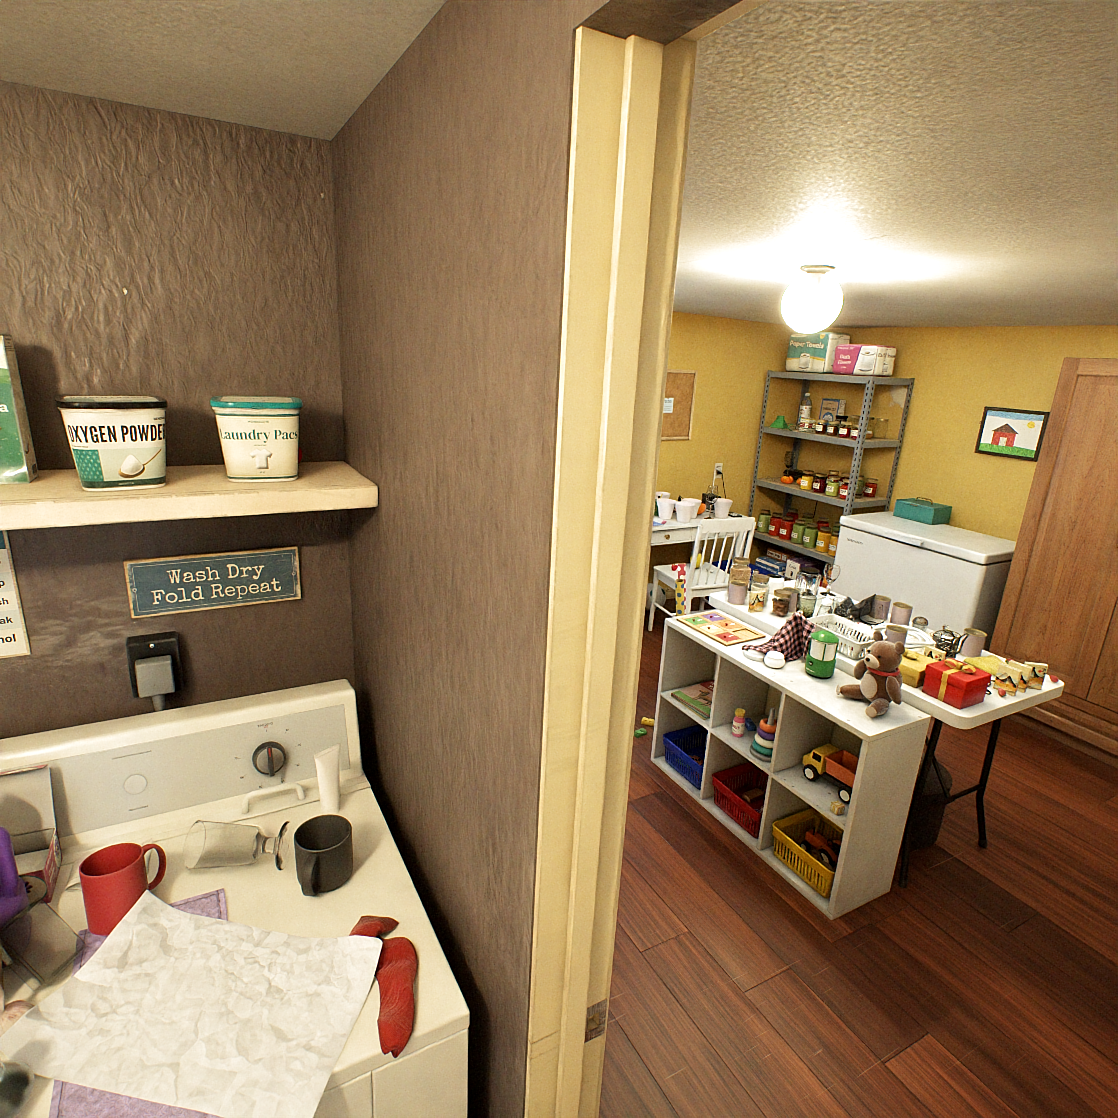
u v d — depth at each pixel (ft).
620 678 2.426
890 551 13.403
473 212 2.435
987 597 12.188
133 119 3.757
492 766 2.828
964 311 11.065
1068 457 10.627
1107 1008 6.535
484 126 2.285
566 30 1.775
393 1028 2.821
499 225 2.260
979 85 2.858
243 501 3.693
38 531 4.080
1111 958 7.103
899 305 10.862
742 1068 5.813
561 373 1.996
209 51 2.995
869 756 6.833
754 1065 5.843
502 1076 3.115
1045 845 8.768
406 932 3.365
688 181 4.608
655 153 1.925
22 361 3.823
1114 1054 6.093
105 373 4.019
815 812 8.540
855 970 6.811
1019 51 2.552
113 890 3.203
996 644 11.876
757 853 8.337
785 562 17.129
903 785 7.323
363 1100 2.828
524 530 2.326
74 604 4.276
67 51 3.071
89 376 3.986
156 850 3.532
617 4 1.616
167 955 3.158
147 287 3.998
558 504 2.099
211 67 3.172
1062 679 11.013
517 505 2.356
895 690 6.988
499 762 2.753
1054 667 11.115
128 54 3.071
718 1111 5.471
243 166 4.055
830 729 8.304
